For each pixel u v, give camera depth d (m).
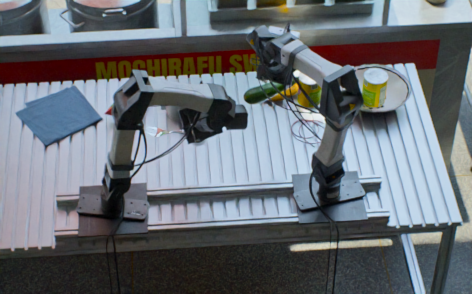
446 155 4.167
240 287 3.989
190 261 4.077
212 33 3.683
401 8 3.782
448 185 3.298
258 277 4.023
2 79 3.731
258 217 3.164
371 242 4.144
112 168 3.033
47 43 3.645
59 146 3.435
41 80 3.748
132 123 2.918
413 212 3.220
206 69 3.777
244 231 3.166
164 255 4.098
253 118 3.511
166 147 3.415
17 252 3.134
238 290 3.979
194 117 3.133
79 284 3.999
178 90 2.932
